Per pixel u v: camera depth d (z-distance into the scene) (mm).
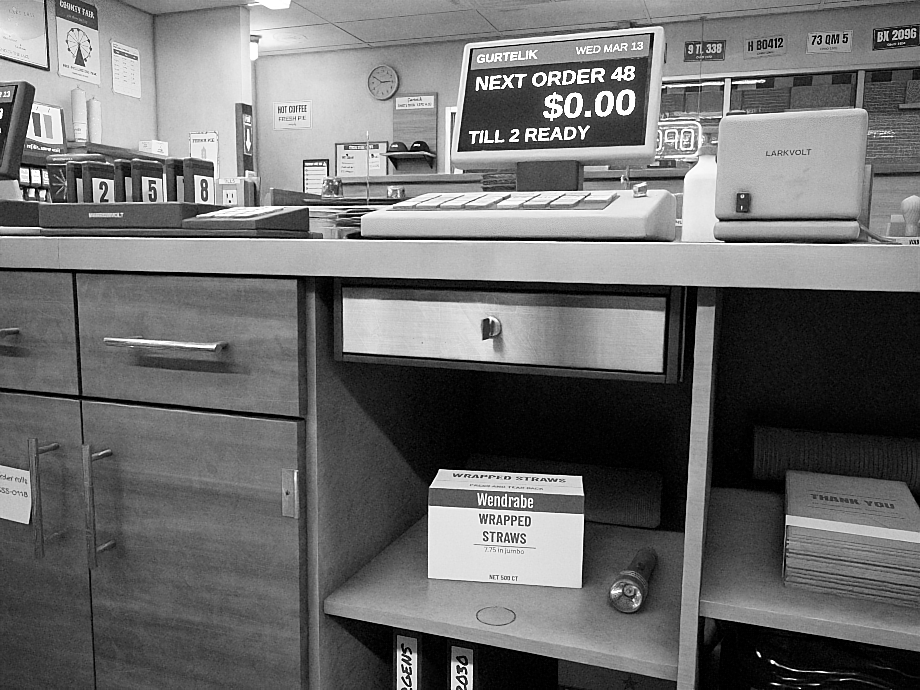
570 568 1019
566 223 823
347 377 1007
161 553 1017
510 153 1065
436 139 6700
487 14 5821
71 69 5257
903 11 5433
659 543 1184
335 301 926
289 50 6944
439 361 889
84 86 5375
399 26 6163
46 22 5034
